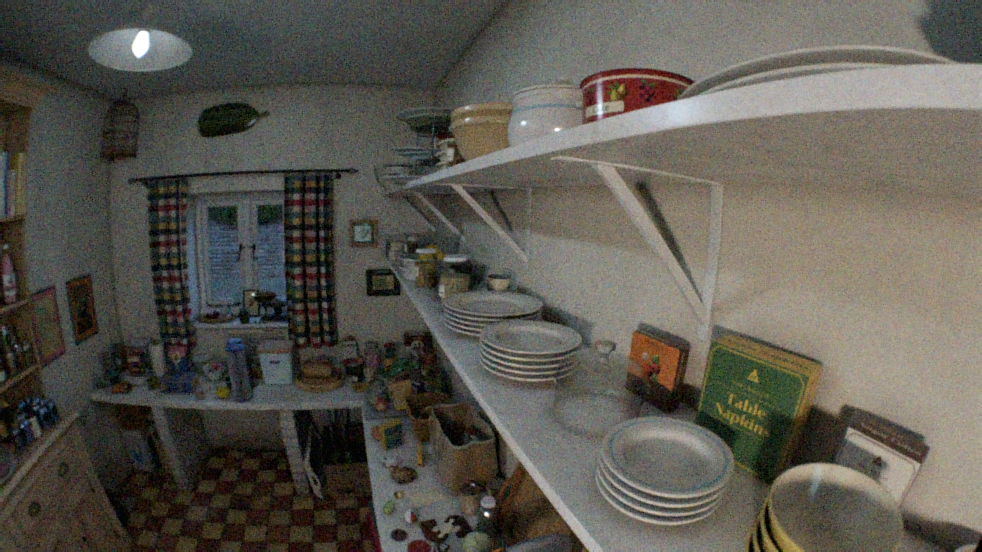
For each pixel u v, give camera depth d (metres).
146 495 1.682
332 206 2.558
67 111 1.238
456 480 1.419
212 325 2.342
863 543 0.162
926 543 0.144
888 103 0.100
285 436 2.098
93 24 0.810
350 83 2.446
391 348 2.582
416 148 1.472
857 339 0.334
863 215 0.325
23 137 0.781
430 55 1.993
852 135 0.158
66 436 0.982
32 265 1.069
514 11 1.306
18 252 0.858
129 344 1.959
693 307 0.580
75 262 1.520
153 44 0.784
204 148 2.163
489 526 1.189
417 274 1.571
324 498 2.216
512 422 0.594
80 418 1.373
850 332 0.345
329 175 2.393
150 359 2.076
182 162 2.117
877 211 0.304
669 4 0.602
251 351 2.479
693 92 0.303
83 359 1.535
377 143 2.590
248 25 1.346
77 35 0.813
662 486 0.342
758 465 0.398
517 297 1.148
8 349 0.736
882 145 0.152
